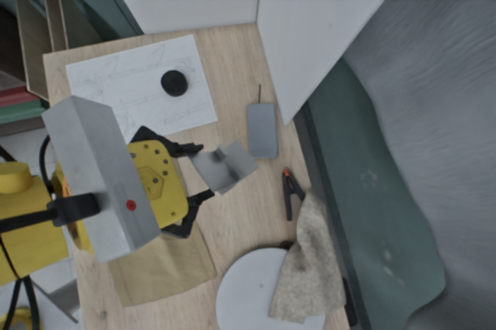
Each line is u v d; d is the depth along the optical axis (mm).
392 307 825
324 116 1011
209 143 485
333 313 454
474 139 265
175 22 486
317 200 454
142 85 494
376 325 984
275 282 432
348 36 203
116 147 114
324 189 1200
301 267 410
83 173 101
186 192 469
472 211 292
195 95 496
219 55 509
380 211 761
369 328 1048
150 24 481
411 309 719
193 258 454
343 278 1148
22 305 540
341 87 820
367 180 794
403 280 725
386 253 782
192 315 444
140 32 1008
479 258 299
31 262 135
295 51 332
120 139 119
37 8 791
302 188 481
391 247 747
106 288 445
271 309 414
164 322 441
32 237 131
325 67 256
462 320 318
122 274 446
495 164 255
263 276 433
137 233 104
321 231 448
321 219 438
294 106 394
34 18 748
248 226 468
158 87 495
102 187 99
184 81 476
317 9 244
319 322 427
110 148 109
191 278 450
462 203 302
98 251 102
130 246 98
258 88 504
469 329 303
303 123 1246
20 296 542
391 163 654
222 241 463
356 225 952
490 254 283
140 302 442
